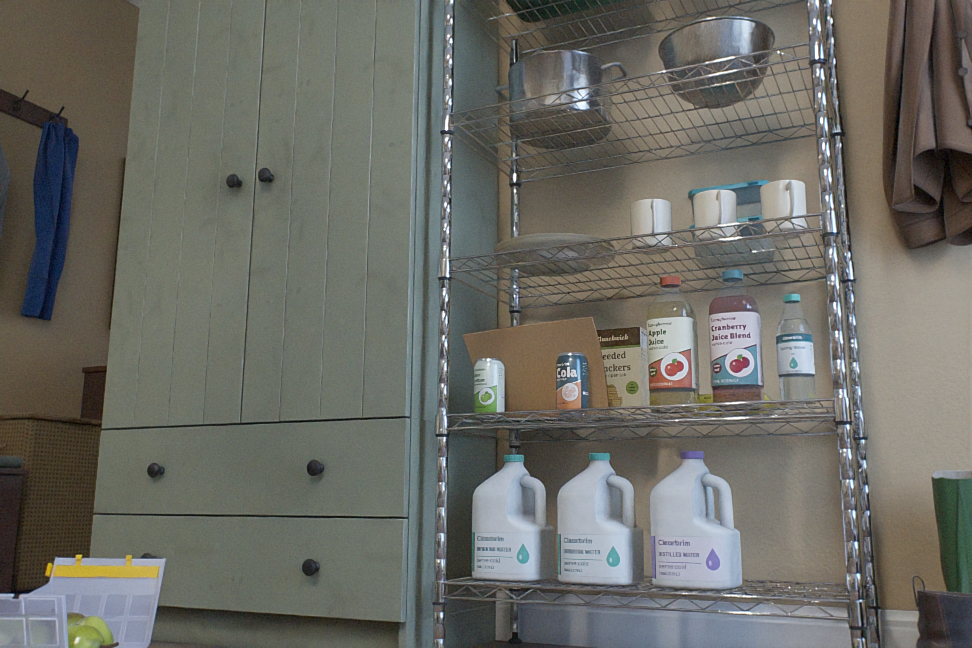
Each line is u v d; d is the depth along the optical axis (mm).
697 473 1728
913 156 1787
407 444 1871
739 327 1709
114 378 2255
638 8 2320
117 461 2199
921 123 1796
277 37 2229
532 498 1965
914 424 1871
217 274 2171
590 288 2235
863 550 1829
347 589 1860
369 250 1992
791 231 1643
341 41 2138
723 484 1730
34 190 3695
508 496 1855
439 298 1935
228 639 2018
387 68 2064
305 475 1956
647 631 2010
